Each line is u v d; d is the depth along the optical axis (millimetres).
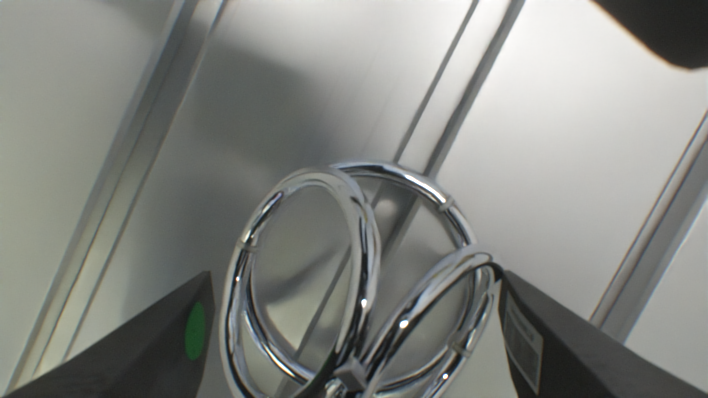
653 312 146
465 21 137
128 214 143
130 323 101
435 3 136
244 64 138
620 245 144
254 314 141
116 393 85
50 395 80
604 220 143
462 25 137
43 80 138
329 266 144
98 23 136
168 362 101
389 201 154
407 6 136
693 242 144
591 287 145
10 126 140
